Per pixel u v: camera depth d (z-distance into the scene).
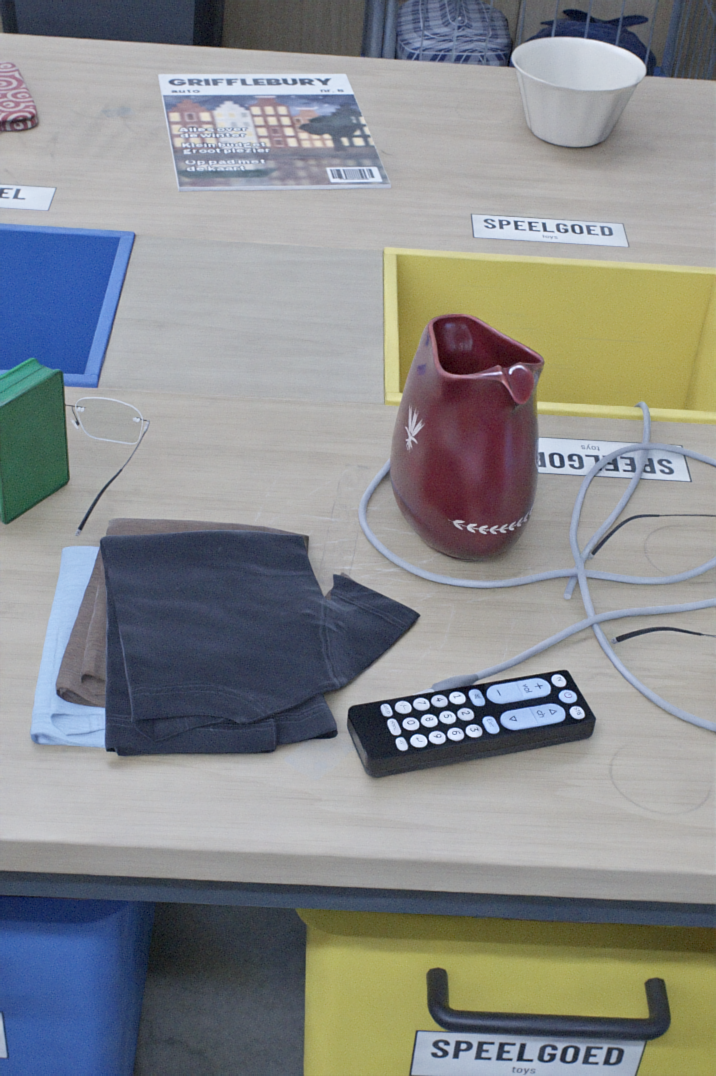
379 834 0.916
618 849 0.919
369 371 1.307
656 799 0.952
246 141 1.629
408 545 1.129
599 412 1.275
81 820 0.910
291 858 0.905
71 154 1.587
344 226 1.505
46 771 0.937
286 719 0.976
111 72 1.755
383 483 1.186
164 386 1.269
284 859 0.905
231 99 1.710
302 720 0.975
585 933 1.267
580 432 1.257
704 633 1.075
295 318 1.366
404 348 1.526
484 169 1.624
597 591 1.103
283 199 1.541
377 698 1.004
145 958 1.705
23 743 0.954
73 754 0.949
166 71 1.768
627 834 0.929
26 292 1.490
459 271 1.474
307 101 1.719
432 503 1.078
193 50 1.821
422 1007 1.335
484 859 0.907
